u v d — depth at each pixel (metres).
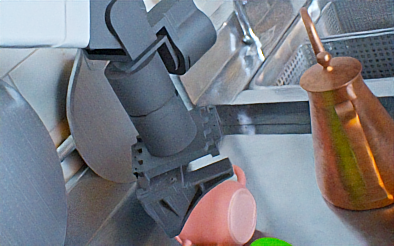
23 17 0.486
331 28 1.138
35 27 0.491
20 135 0.670
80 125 0.737
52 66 0.810
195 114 0.641
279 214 0.668
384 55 0.930
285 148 0.771
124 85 0.561
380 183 0.549
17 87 0.765
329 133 0.607
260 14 1.122
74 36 0.506
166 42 0.583
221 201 0.620
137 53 0.538
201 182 0.585
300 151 0.751
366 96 0.598
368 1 1.070
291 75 0.968
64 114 0.818
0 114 0.655
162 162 0.596
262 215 0.679
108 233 0.781
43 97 0.794
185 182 0.592
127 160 0.788
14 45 0.486
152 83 0.564
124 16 0.529
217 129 0.610
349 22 1.115
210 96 0.947
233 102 0.897
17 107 0.672
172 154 0.599
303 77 0.625
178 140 0.593
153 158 0.608
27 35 0.488
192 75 0.949
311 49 0.999
